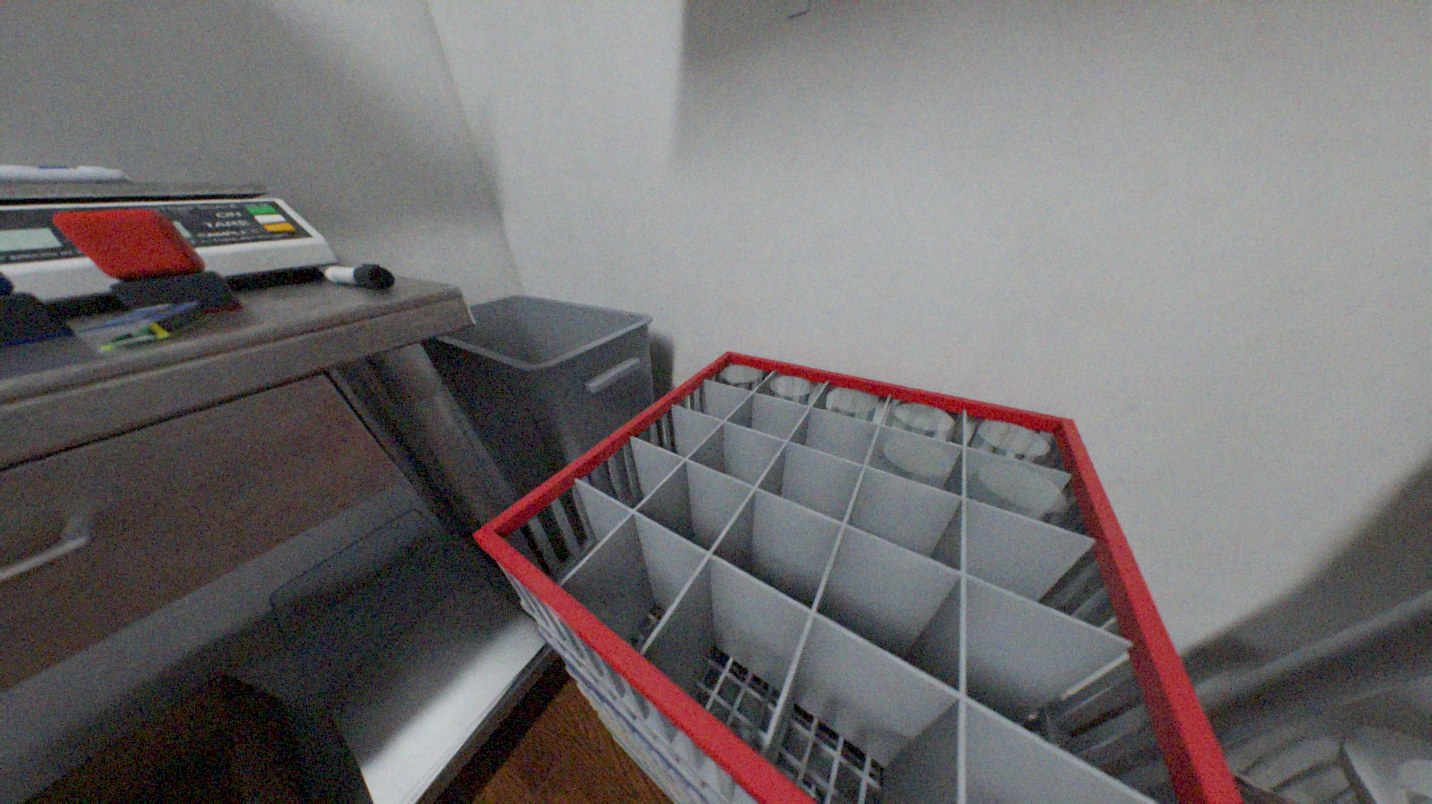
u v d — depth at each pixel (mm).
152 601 240
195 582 253
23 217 299
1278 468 351
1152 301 344
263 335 238
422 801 503
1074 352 394
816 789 446
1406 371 286
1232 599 424
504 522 326
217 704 545
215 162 527
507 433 706
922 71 354
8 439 178
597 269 769
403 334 303
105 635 227
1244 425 350
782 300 561
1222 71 267
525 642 651
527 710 751
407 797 488
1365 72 240
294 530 291
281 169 579
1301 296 296
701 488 415
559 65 578
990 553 344
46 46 414
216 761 541
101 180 346
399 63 660
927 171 389
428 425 381
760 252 542
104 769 470
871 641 375
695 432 515
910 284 451
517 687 606
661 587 401
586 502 402
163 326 222
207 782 521
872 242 452
